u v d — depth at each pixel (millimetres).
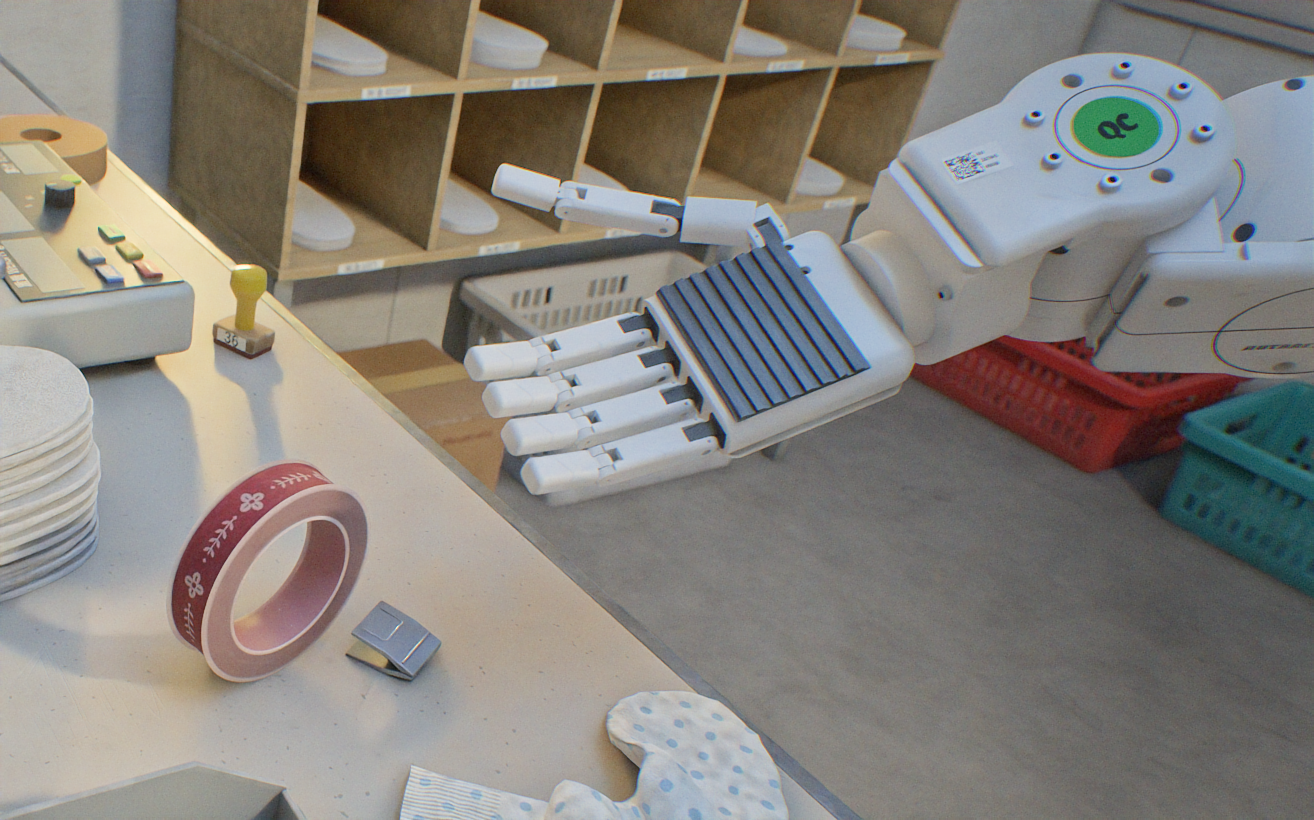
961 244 486
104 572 655
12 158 976
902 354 512
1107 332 526
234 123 1649
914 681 1872
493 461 2069
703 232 568
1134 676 1928
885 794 1670
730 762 566
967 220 483
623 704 593
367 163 1799
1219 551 2252
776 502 2263
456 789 538
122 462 744
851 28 1849
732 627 1944
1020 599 2074
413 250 1706
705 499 2251
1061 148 485
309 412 813
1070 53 2696
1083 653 1966
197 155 1768
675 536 2143
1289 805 1719
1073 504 2346
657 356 545
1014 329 525
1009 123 495
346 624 636
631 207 576
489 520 726
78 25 1685
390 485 748
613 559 2070
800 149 1952
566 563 697
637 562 2068
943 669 1902
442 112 1620
